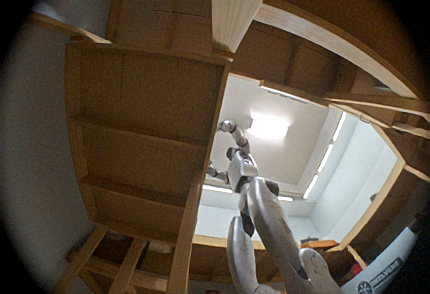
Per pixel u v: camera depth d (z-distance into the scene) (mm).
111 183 666
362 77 533
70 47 398
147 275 588
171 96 542
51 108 416
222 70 509
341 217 2009
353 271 1076
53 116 432
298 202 2664
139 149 622
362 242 1351
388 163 1417
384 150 1507
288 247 271
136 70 505
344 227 1873
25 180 333
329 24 198
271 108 2018
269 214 358
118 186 661
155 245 782
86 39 385
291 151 2260
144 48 417
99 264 553
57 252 457
